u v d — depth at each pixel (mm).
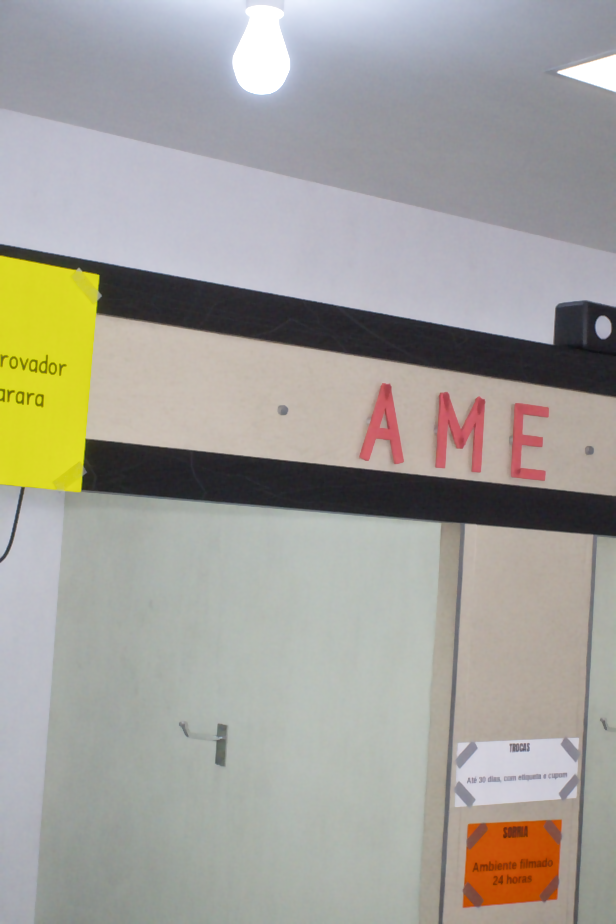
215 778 2129
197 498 1452
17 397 1346
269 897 2007
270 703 2043
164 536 2289
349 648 1922
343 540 1950
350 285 2893
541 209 2948
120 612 2371
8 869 2480
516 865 1681
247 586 2108
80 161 2573
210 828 2128
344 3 1931
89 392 1397
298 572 2019
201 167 2709
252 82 1804
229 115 2452
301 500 1521
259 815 2040
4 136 2495
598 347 1759
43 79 2324
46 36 2127
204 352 1468
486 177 2736
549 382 1717
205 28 2055
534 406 1701
